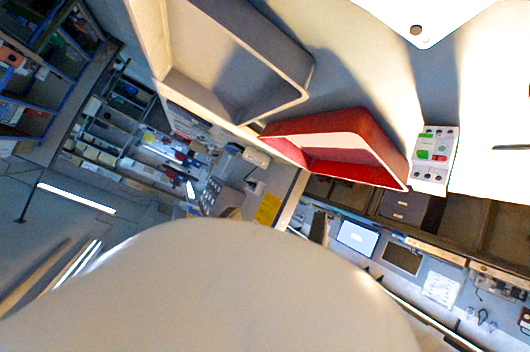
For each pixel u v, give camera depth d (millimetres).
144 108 3933
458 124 213
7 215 1779
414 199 1445
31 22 1167
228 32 177
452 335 1080
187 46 335
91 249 2089
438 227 1567
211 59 348
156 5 233
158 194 4448
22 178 2602
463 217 1522
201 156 5098
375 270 1976
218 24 171
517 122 161
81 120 3670
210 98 497
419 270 1526
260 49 197
